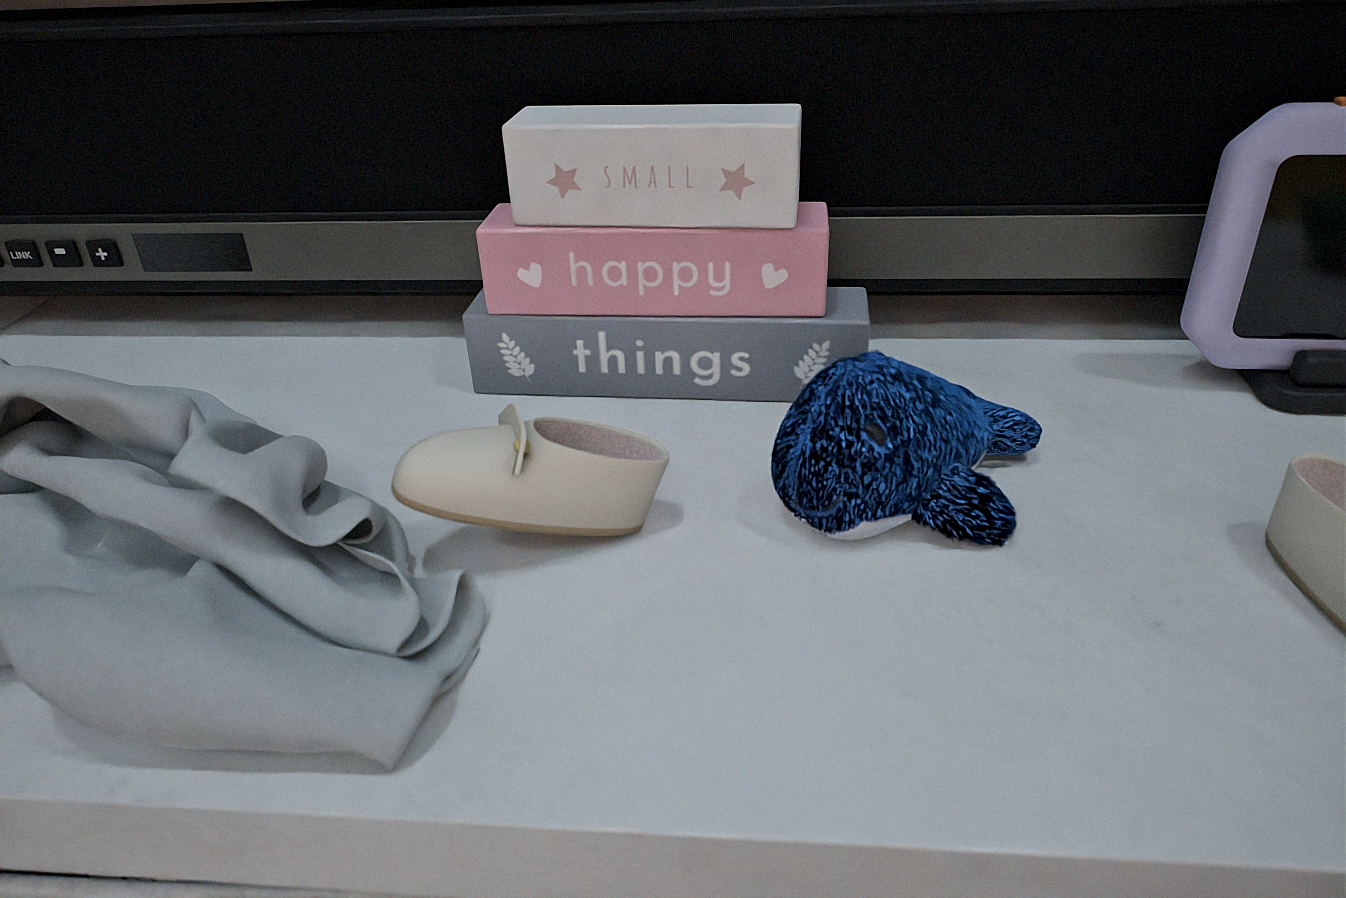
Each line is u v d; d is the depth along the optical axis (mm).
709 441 450
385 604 327
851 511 359
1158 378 485
